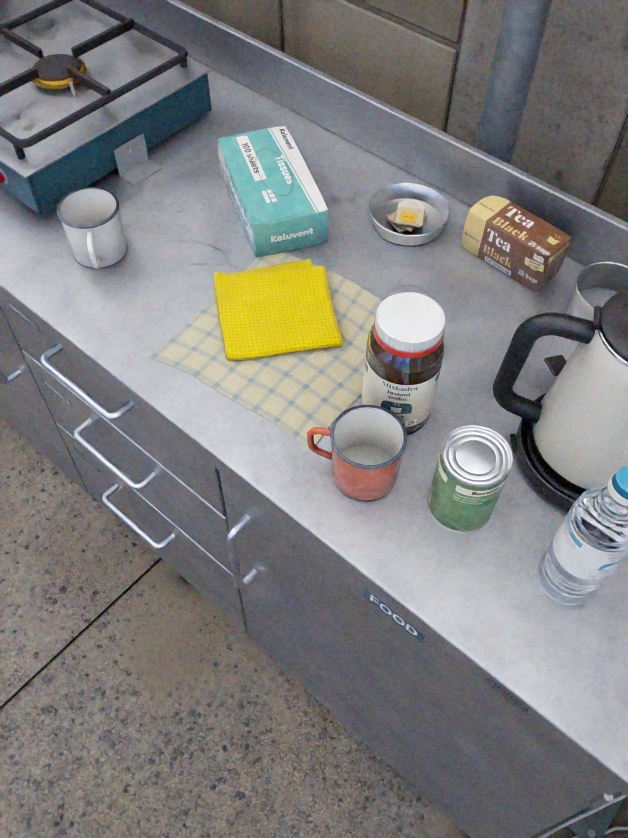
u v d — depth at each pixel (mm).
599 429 796
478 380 994
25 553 1822
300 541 973
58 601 1755
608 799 822
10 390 1594
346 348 1022
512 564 847
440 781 1251
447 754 1128
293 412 961
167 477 1203
